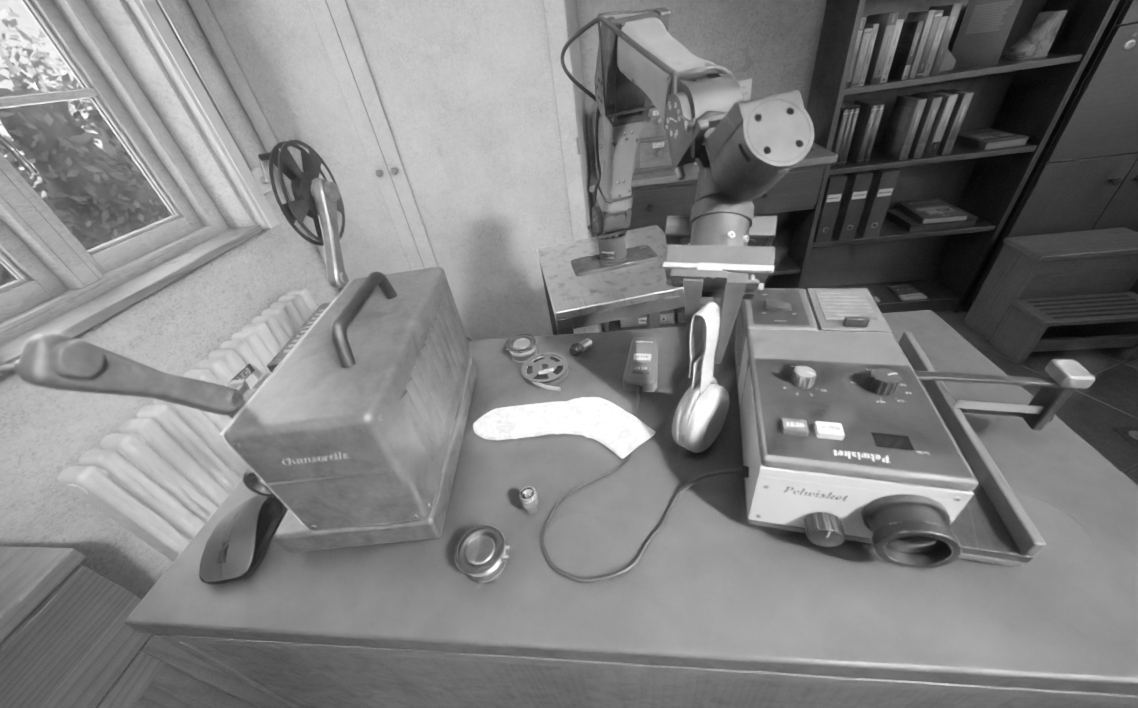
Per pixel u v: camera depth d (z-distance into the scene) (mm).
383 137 1512
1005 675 308
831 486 348
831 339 458
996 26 1464
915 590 358
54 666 622
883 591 361
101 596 681
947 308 2072
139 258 1265
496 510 481
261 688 566
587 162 1857
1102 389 1580
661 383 612
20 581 621
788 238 1983
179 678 795
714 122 387
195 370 1210
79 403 1014
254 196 1478
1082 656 309
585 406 587
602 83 592
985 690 328
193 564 483
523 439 563
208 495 1200
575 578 403
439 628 389
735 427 527
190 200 1428
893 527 321
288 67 1411
